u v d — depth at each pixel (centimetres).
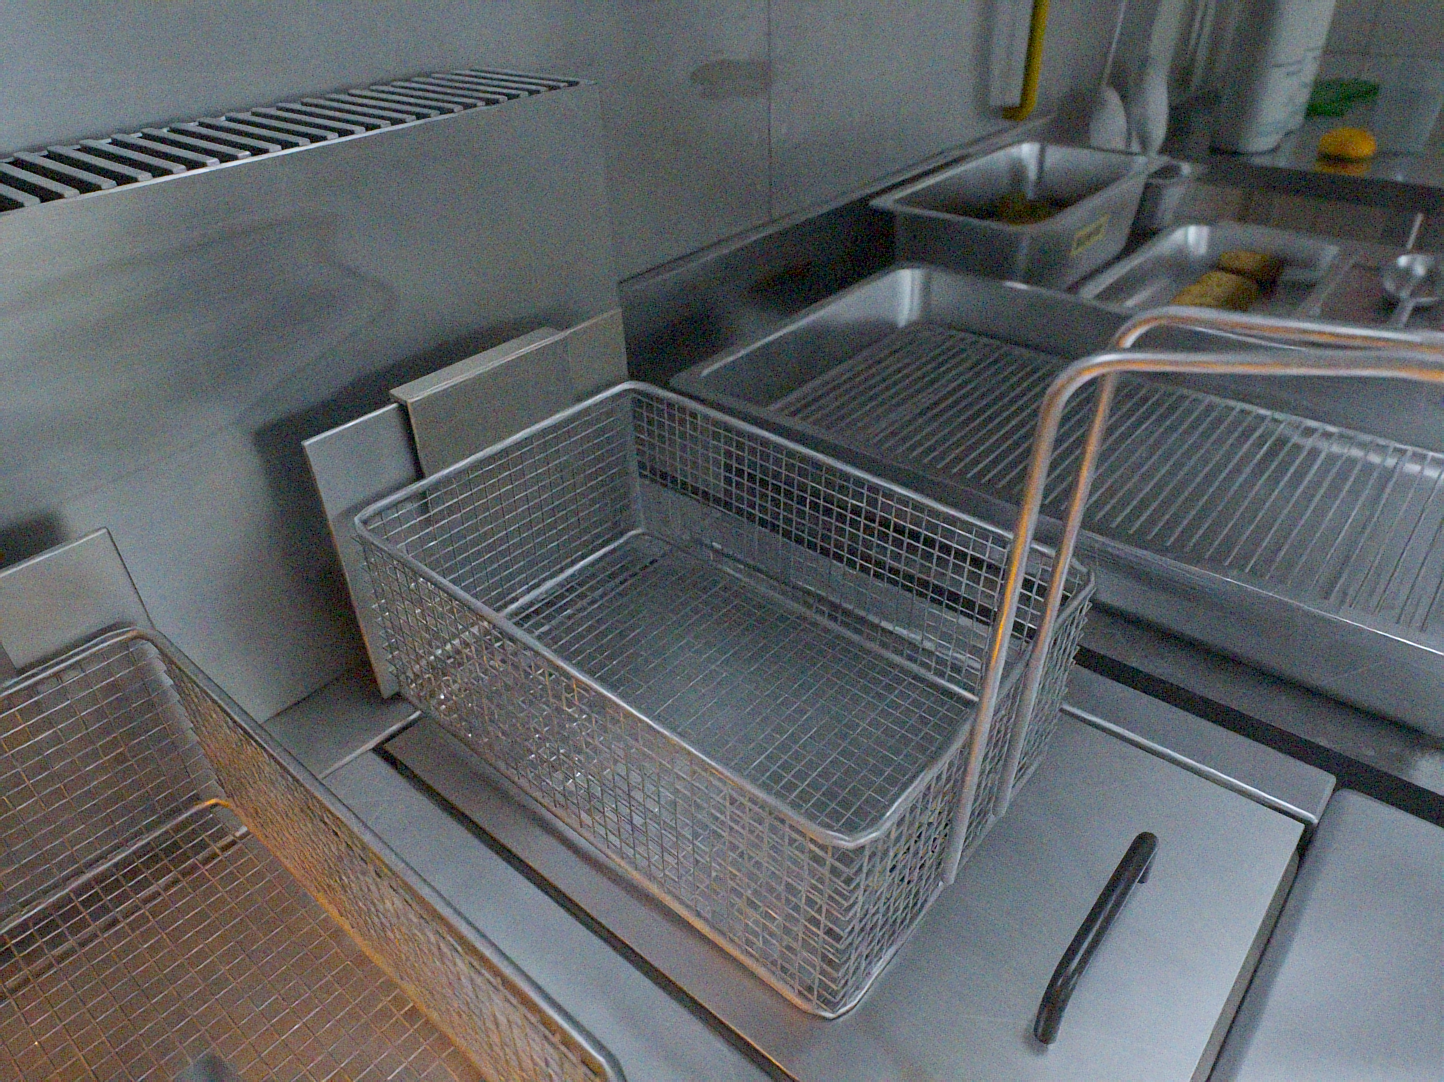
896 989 38.1
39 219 36.2
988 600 57.9
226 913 42.1
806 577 60.4
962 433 69.8
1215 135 151.0
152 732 41.8
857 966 38.7
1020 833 44.0
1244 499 65.3
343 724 51.3
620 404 58.1
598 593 60.0
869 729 49.7
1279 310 92.0
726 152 81.1
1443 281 94.2
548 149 52.6
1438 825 45.5
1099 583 55.0
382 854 30.3
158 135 45.4
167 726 42.2
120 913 42.3
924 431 70.1
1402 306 87.9
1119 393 78.7
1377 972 37.8
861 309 83.9
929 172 103.6
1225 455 70.2
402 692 50.8
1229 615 50.6
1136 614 54.6
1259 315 25.8
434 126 47.1
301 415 47.0
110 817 41.8
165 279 40.2
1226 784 46.1
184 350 41.8
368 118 46.4
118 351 39.8
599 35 67.3
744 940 38.2
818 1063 35.8
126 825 43.0
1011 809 45.1
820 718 50.5
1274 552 60.2
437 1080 35.8
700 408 53.9
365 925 37.6
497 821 45.7
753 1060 36.3
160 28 47.4
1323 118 167.4
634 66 70.6
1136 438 72.7
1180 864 42.3
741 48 78.3
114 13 45.8
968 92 107.5
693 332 83.1
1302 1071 34.8
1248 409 71.5
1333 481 66.7
